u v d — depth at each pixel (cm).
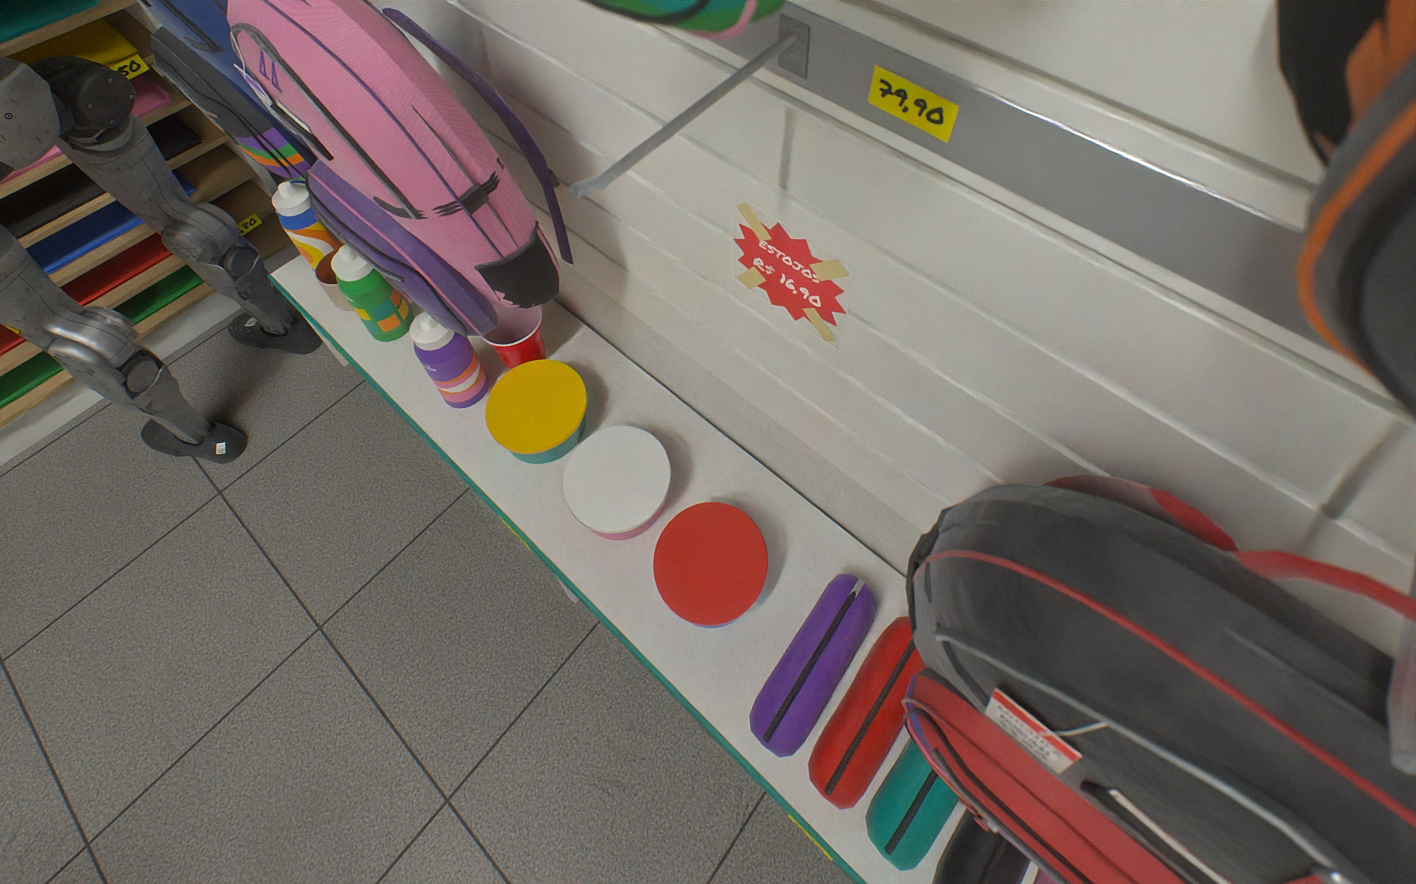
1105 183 39.9
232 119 86.7
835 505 99.5
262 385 148.8
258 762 108.1
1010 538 35.0
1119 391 49.3
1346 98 17.5
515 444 101.9
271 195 152.2
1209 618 28.2
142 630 119.6
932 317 57.5
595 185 38.9
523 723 111.1
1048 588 32.0
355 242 71.7
